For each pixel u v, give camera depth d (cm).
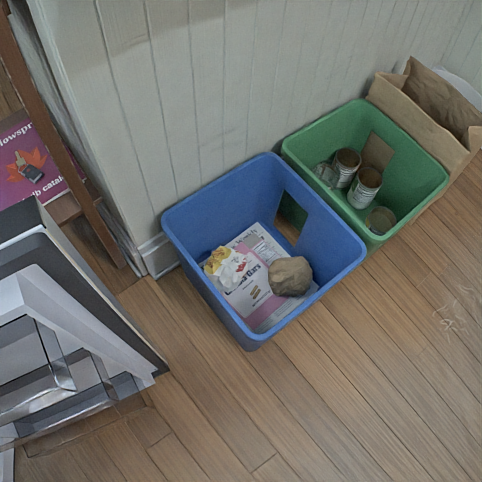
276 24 59.1
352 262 75.3
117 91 50.4
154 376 86.5
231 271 93.0
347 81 90.8
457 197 117.6
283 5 56.2
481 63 108.3
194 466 81.4
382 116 94.1
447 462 81.0
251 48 60.4
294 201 100.2
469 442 83.1
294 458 82.9
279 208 111.2
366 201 109.1
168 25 46.5
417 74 97.7
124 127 56.5
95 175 73.7
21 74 43.5
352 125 104.1
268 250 104.1
